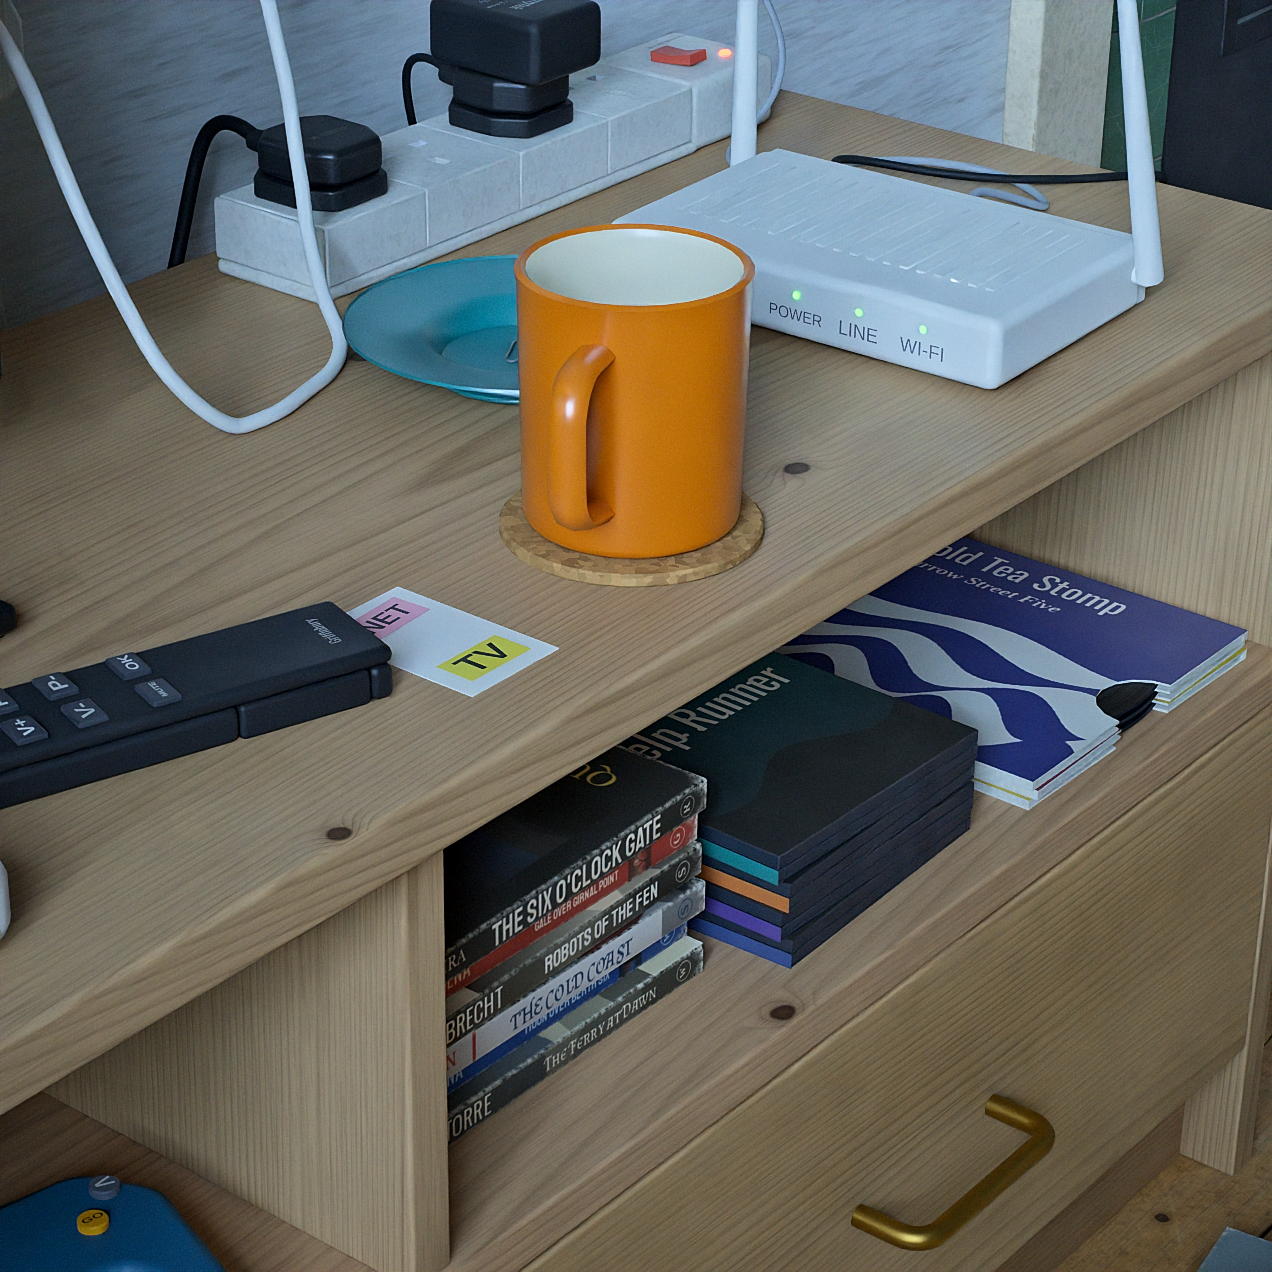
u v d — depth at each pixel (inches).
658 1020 49.35
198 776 39.91
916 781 52.27
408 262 55.07
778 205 54.32
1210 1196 65.13
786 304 52.17
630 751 49.96
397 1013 41.66
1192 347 52.57
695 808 49.23
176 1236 42.69
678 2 67.39
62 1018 35.47
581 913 47.90
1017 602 60.77
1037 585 61.41
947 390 50.87
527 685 42.09
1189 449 60.09
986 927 53.55
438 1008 42.06
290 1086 43.65
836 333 51.78
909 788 52.11
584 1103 47.43
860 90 73.75
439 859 41.11
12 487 47.30
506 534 45.66
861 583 46.28
